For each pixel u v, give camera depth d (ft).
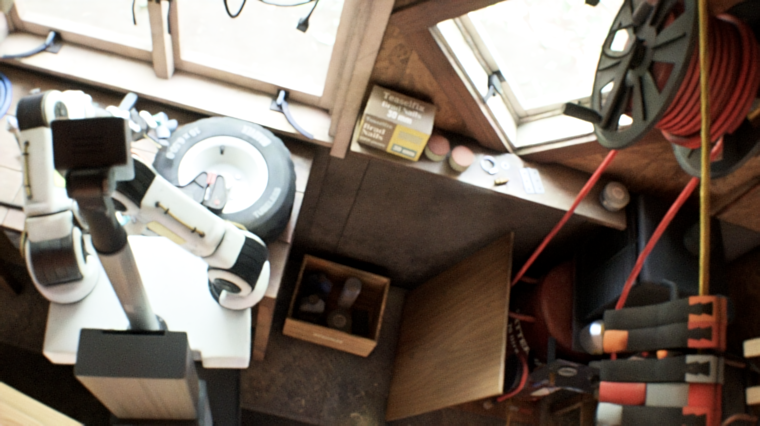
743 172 5.265
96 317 3.915
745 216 5.838
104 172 2.227
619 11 3.856
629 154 5.366
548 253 7.183
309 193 6.917
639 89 3.324
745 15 3.474
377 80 5.122
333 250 8.082
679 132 3.500
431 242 7.433
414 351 7.799
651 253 5.180
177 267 4.209
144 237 4.257
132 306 3.216
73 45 5.736
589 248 6.229
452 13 4.281
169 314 4.044
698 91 3.191
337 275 8.270
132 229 5.272
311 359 8.008
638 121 3.296
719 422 1.780
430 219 6.963
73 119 2.247
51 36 5.557
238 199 5.351
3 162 5.260
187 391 3.658
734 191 5.528
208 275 3.879
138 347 3.354
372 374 8.100
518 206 6.421
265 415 7.538
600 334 5.676
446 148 5.292
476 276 7.059
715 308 1.869
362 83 5.093
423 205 6.728
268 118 5.850
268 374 7.786
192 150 5.244
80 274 3.702
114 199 3.332
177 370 3.348
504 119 5.415
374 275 8.057
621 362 2.180
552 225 6.630
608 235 5.908
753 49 3.137
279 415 7.578
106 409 7.110
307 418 7.640
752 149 3.163
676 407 1.872
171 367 3.348
